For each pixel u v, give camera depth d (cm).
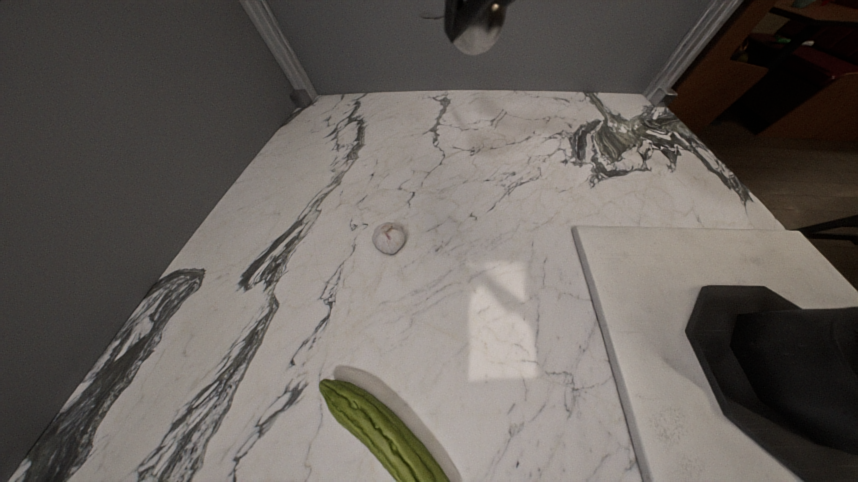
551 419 20.1
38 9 18.8
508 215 33.7
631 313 23.7
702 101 141.8
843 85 123.6
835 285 24.4
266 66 45.6
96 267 23.5
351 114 52.2
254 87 43.2
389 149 43.7
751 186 131.5
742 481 16.0
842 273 97.6
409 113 51.4
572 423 19.8
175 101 30.4
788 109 144.7
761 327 19.4
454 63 51.4
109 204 24.4
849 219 51.9
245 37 40.4
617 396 20.8
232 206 36.6
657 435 17.9
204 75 34.0
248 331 25.1
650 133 45.1
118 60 24.4
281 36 45.5
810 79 131.8
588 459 18.3
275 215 35.1
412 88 57.3
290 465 18.6
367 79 55.3
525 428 19.8
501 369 22.6
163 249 29.7
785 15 110.9
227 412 20.8
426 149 43.3
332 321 25.7
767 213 32.7
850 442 14.3
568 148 42.5
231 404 21.1
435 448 19.2
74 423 20.1
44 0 19.1
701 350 20.6
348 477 18.1
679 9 39.6
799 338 16.4
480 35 13.0
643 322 23.2
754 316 20.7
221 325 25.6
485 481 17.8
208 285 28.5
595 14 41.5
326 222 33.9
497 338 24.3
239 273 29.4
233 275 29.3
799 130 153.6
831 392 14.3
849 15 105.8
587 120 48.1
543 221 32.9
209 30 34.1
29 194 19.0
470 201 35.4
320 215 34.8
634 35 44.0
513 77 53.7
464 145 43.6
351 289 27.8
